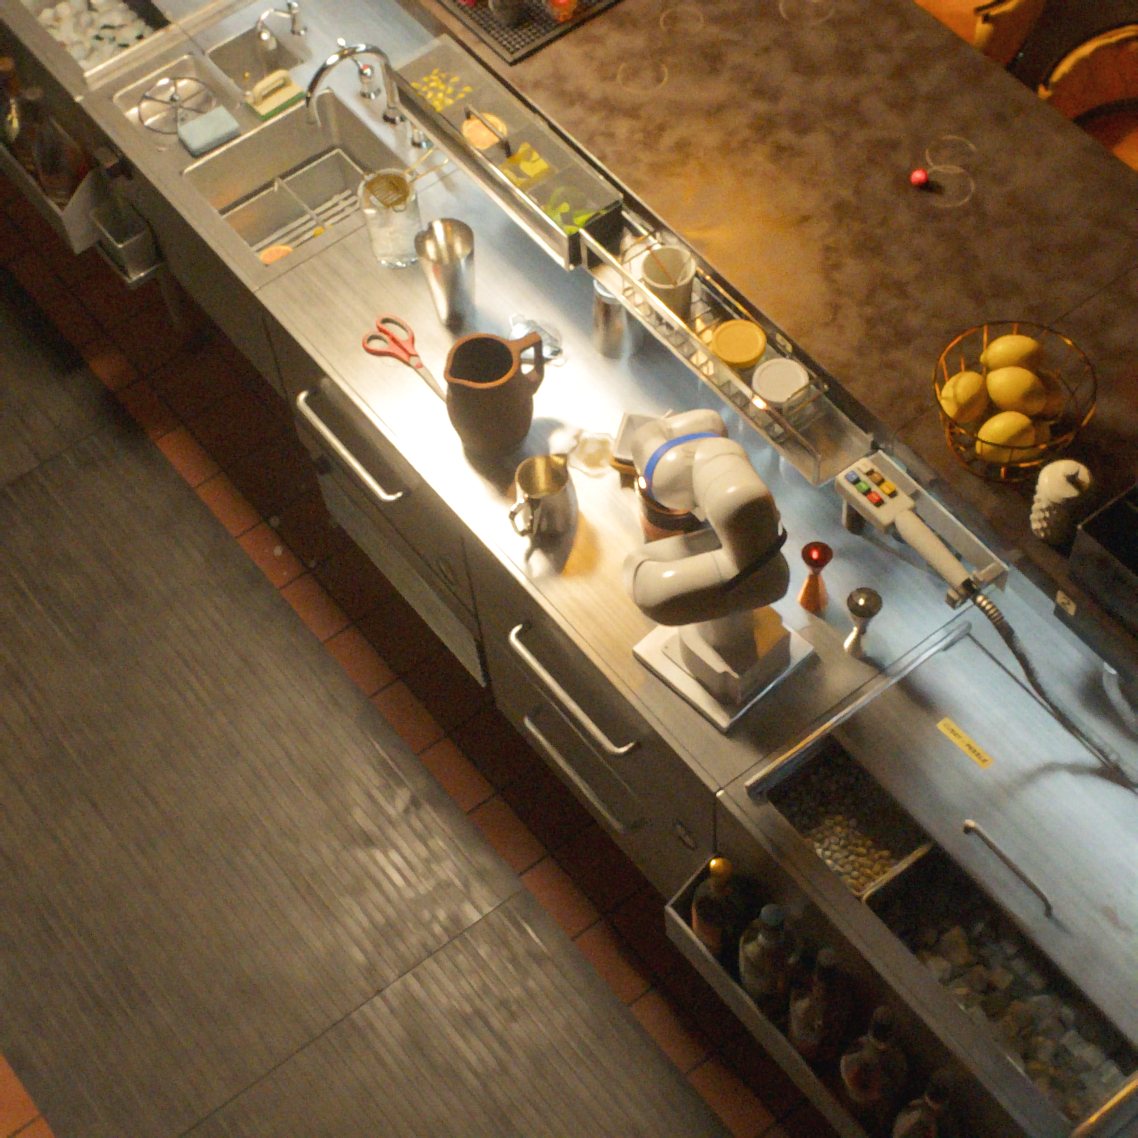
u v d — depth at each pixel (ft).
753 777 9.118
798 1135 10.899
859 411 9.093
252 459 13.437
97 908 11.834
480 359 10.035
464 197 11.100
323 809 12.069
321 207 12.115
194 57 11.797
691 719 9.361
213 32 11.889
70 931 11.766
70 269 14.396
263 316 10.965
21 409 13.764
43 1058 11.380
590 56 10.245
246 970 11.571
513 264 10.833
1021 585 9.499
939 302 9.296
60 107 12.123
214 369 13.847
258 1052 11.316
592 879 11.738
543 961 11.488
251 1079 11.244
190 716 12.453
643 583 8.152
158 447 13.538
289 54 11.812
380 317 10.655
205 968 11.599
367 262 10.906
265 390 13.726
